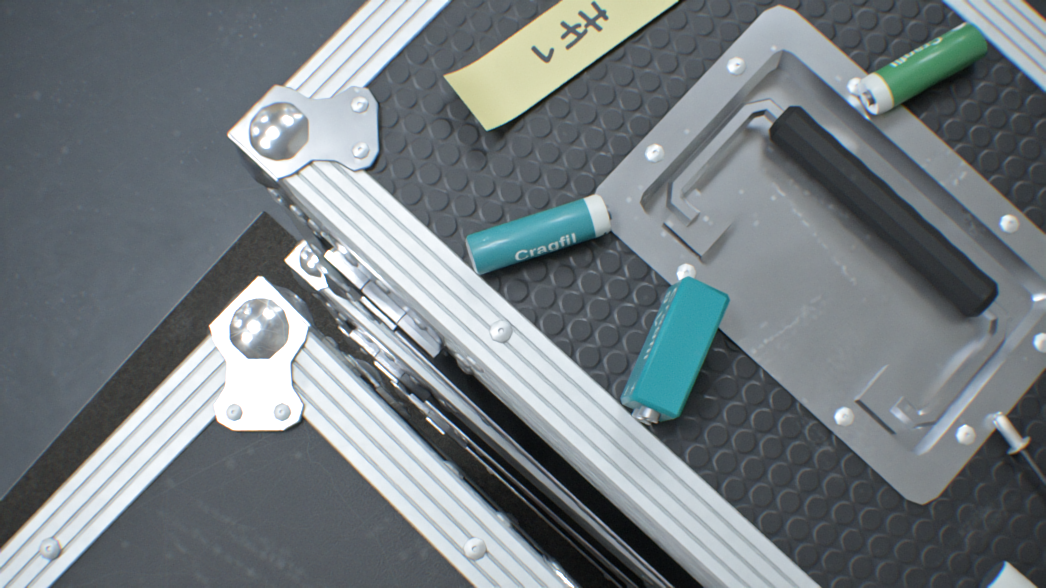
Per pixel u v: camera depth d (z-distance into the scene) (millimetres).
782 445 502
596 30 520
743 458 501
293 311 504
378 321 751
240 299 505
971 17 524
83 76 1386
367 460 500
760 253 525
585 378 503
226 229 1365
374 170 515
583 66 518
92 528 497
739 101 531
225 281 1353
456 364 617
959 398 516
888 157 527
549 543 1320
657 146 514
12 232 1366
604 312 508
